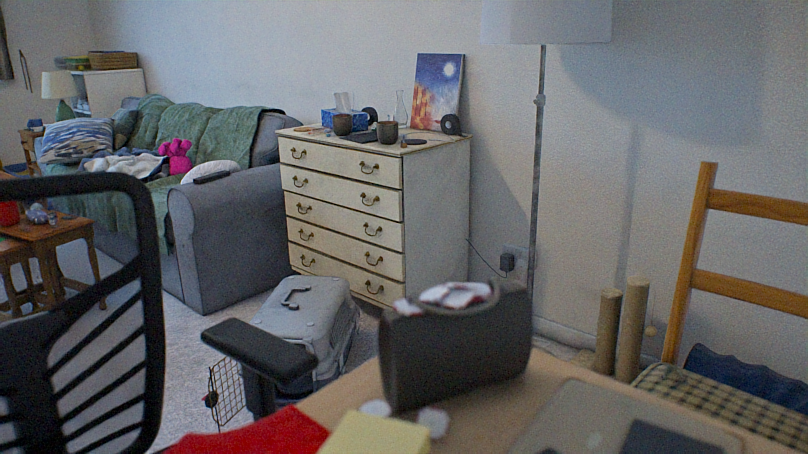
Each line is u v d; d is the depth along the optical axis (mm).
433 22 2300
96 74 3967
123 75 4105
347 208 2254
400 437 620
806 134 1536
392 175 2023
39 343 898
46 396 928
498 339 718
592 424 678
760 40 1554
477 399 735
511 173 2225
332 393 753
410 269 2158
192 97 3821
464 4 2179
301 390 1931
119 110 3724
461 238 2378
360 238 2244
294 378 914
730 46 1608
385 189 2061
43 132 3802
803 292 1634
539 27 1548
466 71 2250
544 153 2103
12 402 868
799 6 1476
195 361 2168
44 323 918
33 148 3719
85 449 988
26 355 897
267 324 1831
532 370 795
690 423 675
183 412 1870
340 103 2436
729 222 1725
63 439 972
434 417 659
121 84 4107
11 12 4272
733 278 1177
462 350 697
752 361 1779
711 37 1635
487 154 2280
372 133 2284
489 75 2182
